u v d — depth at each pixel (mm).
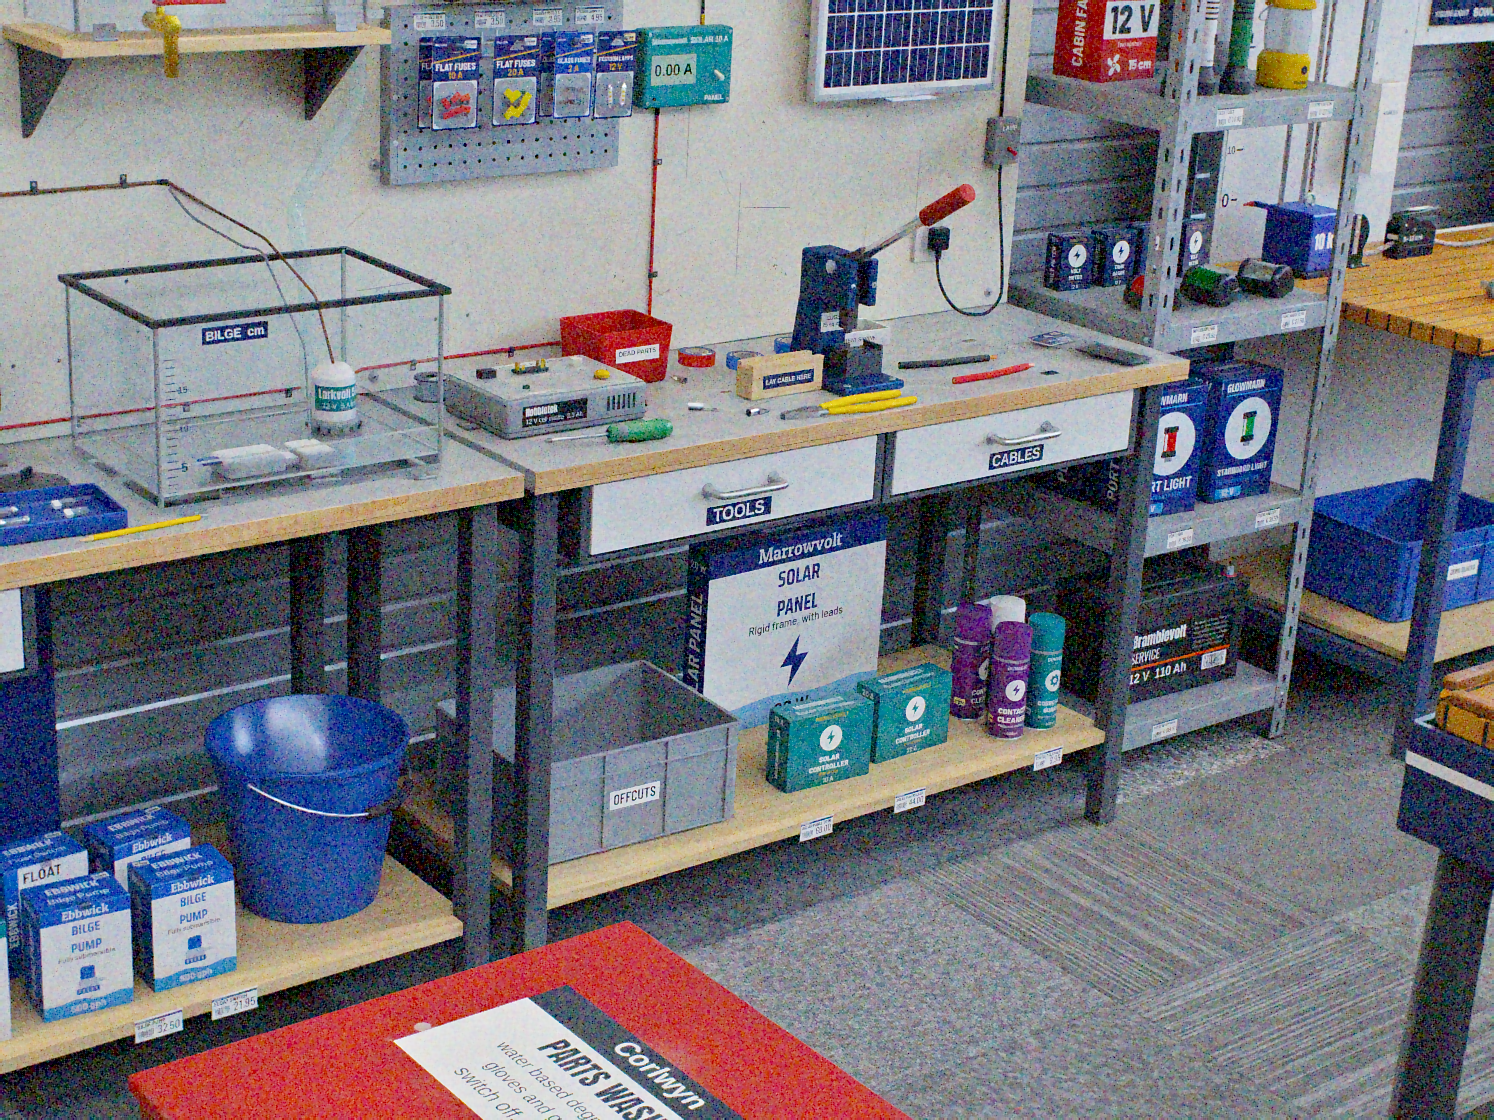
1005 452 3821
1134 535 4117
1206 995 3738
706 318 3926
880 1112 1779
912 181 4117
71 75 3147
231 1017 3525
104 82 3177
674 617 4490
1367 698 4937
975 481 3802
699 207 3850
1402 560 4736
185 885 3209
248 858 3403
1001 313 4267
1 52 3081
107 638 3771
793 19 3855
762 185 3916
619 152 3722
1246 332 4295
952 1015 3639
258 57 3302
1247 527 4464
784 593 4134
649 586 4430
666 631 4507
